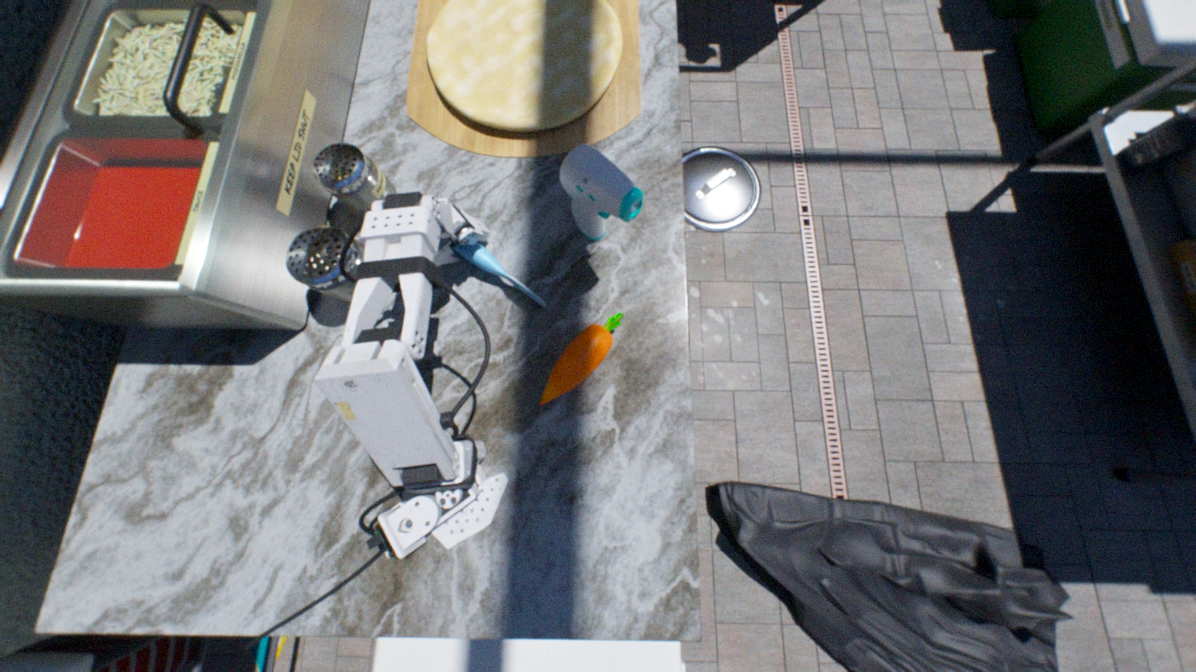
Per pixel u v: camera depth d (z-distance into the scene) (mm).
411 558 448
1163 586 1241
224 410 488
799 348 1423
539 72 589
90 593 440
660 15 637
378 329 303
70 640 1083
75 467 524
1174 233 1259
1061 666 1190
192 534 454
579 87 583
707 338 1432
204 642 844
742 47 1746
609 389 494
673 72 610
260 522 457
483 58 596
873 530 1239
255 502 462
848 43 1751
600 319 515
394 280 344
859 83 1700
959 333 1436
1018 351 1420
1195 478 1140
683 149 1622
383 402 284
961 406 1373
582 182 403
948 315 1452
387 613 435
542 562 447
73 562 447
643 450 476
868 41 1754
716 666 1190
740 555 1262
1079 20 1492
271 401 490
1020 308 1459
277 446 478
